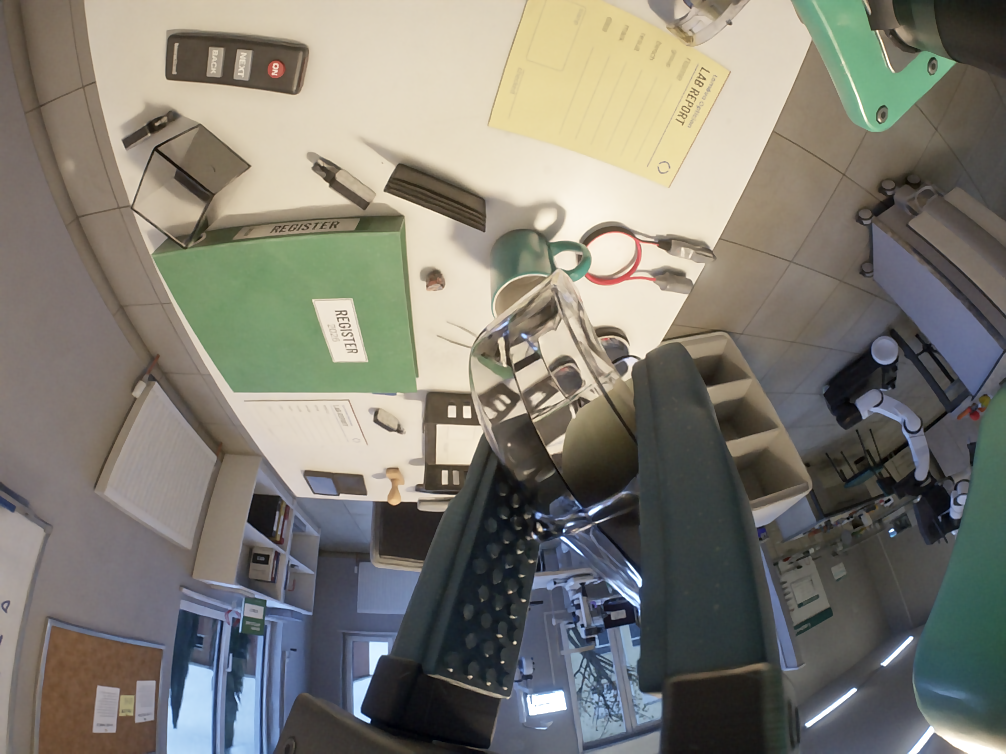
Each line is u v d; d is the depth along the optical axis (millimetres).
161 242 303
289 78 214
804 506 3196
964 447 3156
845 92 51
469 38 230
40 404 617
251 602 1827
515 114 289
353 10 192
